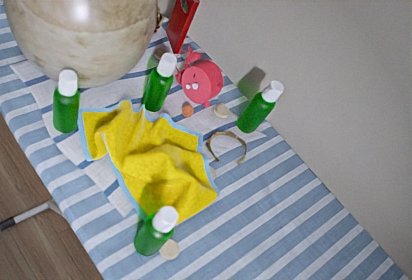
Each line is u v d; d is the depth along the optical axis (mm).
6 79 484
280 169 525
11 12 404
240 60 605
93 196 434
